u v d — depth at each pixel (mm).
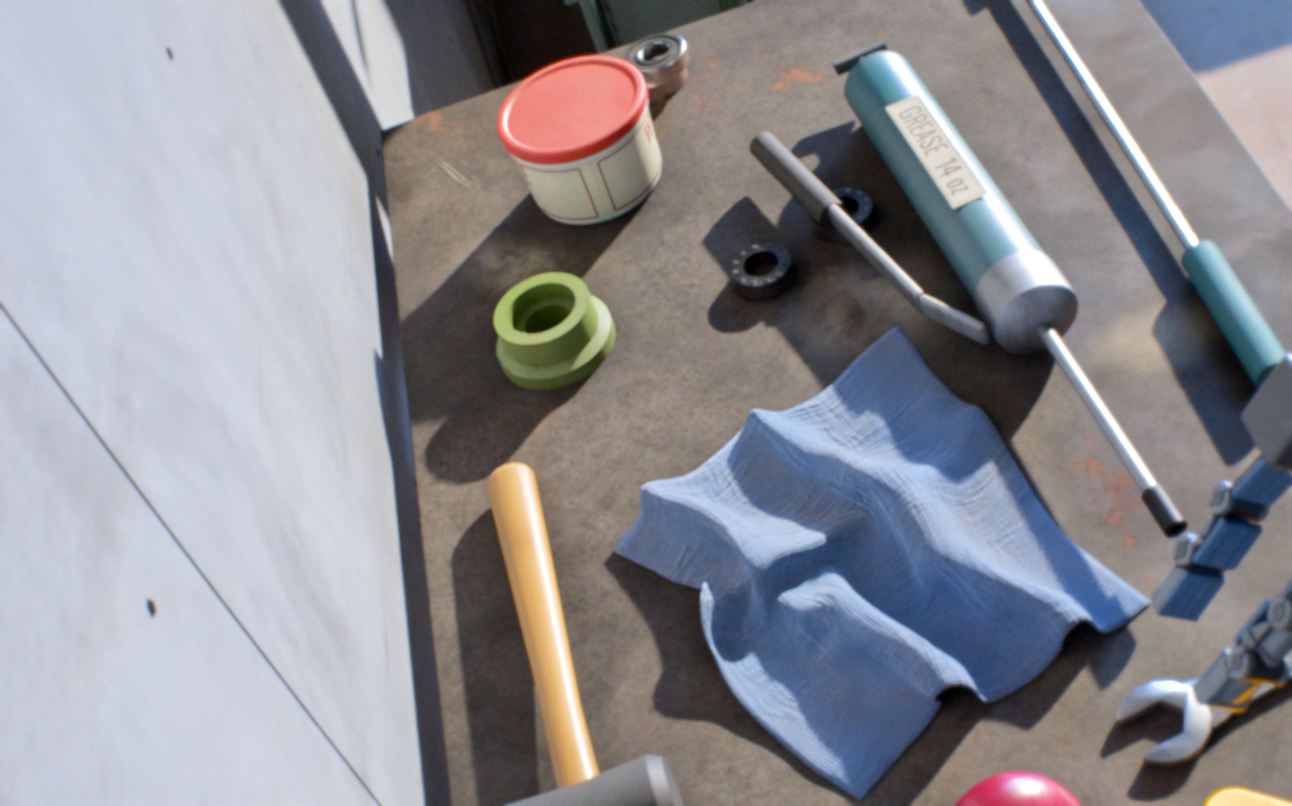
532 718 1035
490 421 1220
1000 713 950
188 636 745
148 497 752
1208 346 1087
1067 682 951
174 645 726
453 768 1026
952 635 992
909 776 939
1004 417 1094
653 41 1434
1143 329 1112
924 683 947
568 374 1217
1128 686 939
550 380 1218
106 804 612
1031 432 1080
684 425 1166
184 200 944
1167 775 896
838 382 1152
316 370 1112
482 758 1025
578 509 1141
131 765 644
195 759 708
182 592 755
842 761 953
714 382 1186
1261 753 889
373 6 1833
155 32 989
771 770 966
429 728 1100
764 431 1124
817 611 1009
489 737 1034
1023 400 1099
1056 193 1221
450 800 1013
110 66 887
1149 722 920
